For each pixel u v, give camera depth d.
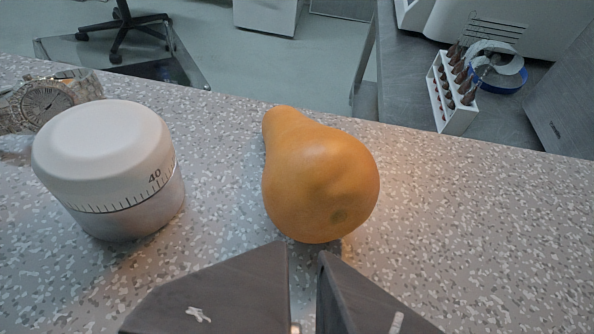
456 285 0.189
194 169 0.220
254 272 0.074
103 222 0.160
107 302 0.160
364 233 0.204
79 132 0.150
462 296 0.185
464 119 0.675
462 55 0.982
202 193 0.208
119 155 0.145
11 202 0.189
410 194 0.229
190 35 2.013
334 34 2.254
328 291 0.082
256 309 0.058
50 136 0.146
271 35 2.138
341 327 0.064
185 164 0.222
